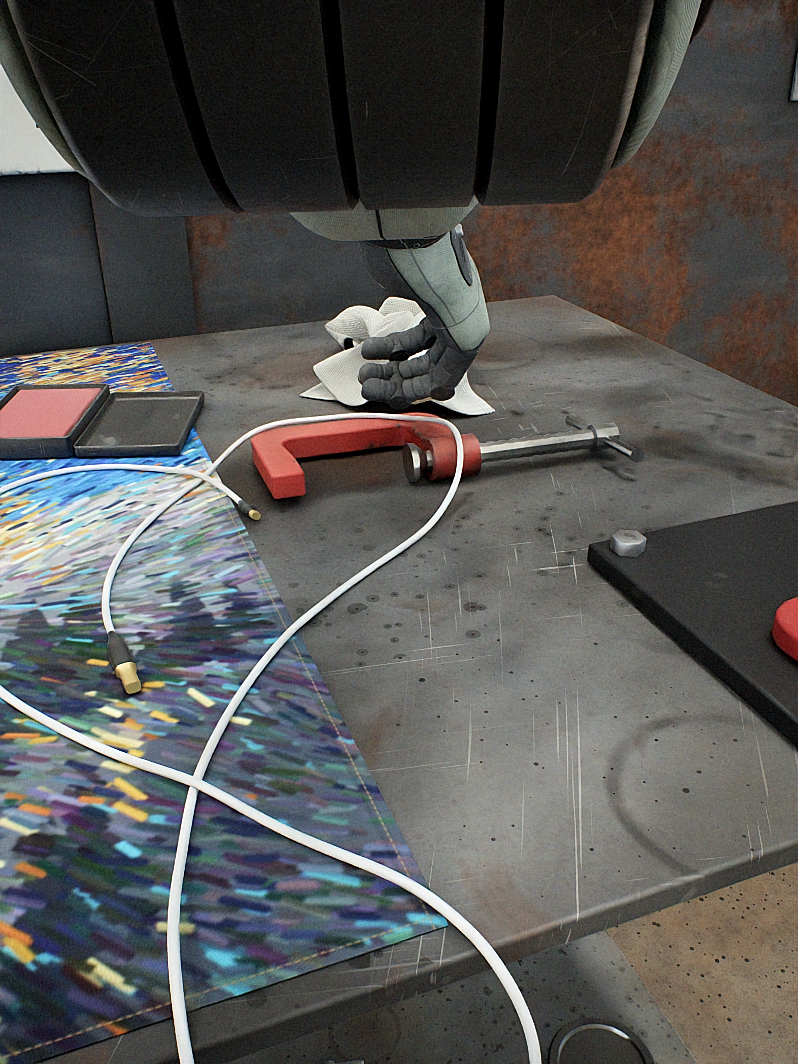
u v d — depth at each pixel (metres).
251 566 0.505
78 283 0.872
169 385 0.768
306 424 0.690
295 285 0.946
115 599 0.477
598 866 0.322
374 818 0.342
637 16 0.099
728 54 1.003
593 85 0.106
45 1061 0.263
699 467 0.614
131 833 0.337
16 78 0.111
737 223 1.100
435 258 0.465
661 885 0.315
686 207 1.067
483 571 0.499
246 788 0.356
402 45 0.102
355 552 0.519
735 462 0.620
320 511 0.564
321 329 0.911
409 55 0.103
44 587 0.489
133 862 0.325
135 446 0.632
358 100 0.108
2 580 0.495
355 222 0.207
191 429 0.682
